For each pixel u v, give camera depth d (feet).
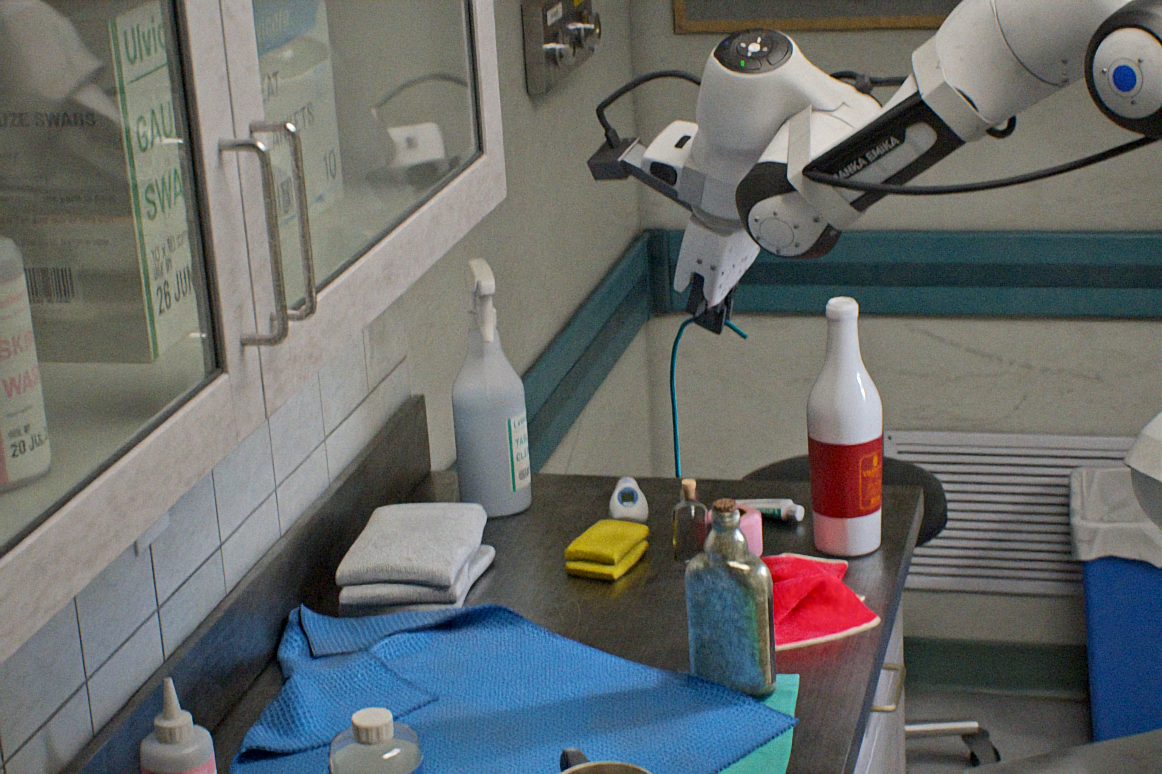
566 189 11.762
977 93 6.219
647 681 7.425
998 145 12.803
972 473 13.455
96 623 6.615
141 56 4.433
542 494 9.094
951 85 6.222
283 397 5.117
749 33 6.819
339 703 7.387
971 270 12.988
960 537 13.603
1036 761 6.845
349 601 7.983
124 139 4.367
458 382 8.795
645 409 13.680
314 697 7.352
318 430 8.306
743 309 13.401
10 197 3.945
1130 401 13.098
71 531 4.140
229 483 7.525
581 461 12.191
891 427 13.493
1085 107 12.623
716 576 7.138
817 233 6.606
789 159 6.585
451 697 7.403
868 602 7.939
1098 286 12.845
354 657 7.603
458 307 10.002
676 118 13.197
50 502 4.109
